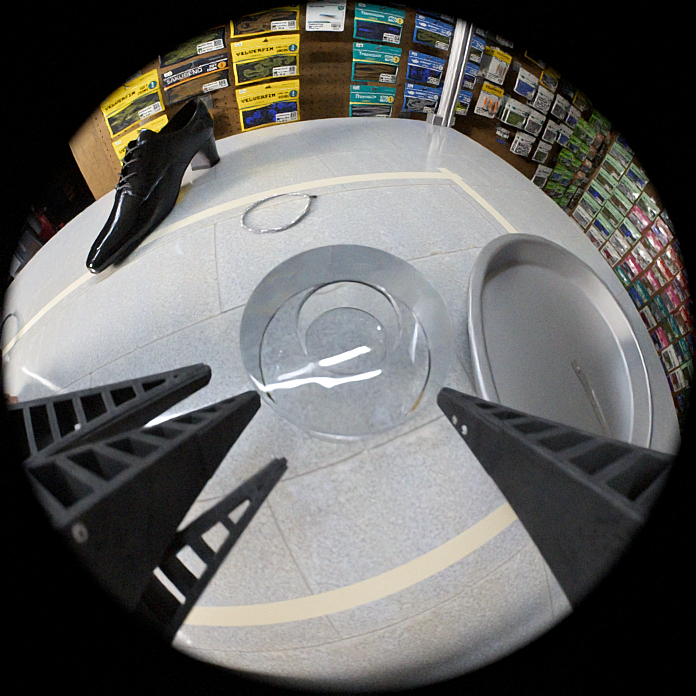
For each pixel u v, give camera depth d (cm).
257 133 32.9
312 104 51.7
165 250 18.6
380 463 12.4
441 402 10.5
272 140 30.4
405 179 24.8
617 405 13.8
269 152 27.8
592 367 15.4
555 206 28.9
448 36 26.7
